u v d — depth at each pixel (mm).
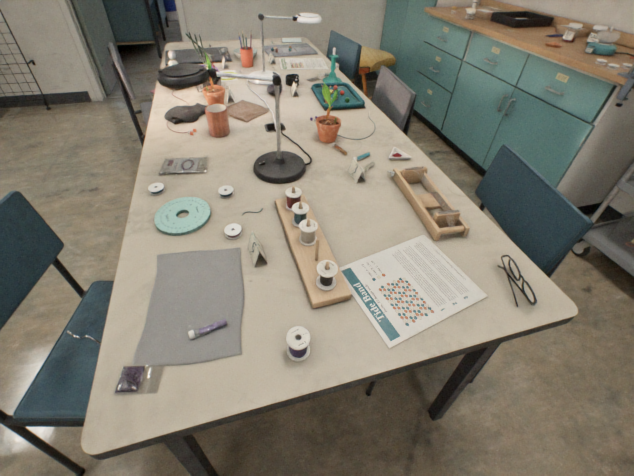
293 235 821
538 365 1396
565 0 2146
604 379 1362
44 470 1081
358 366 602
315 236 801
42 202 2097
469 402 1278
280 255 798
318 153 1160
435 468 1117
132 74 3911
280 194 978
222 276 742
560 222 867
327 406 1252
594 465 1139
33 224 860
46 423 802
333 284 708
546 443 1183
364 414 1235
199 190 982
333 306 696
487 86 2228
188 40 3180
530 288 695
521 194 999
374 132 1294
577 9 2085
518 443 1180
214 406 544
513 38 1951
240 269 759
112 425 518
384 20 3512
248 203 942
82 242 1847
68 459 1011
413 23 3028
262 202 947
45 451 931
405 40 3194
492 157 2283
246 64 1831
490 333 659
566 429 1219
